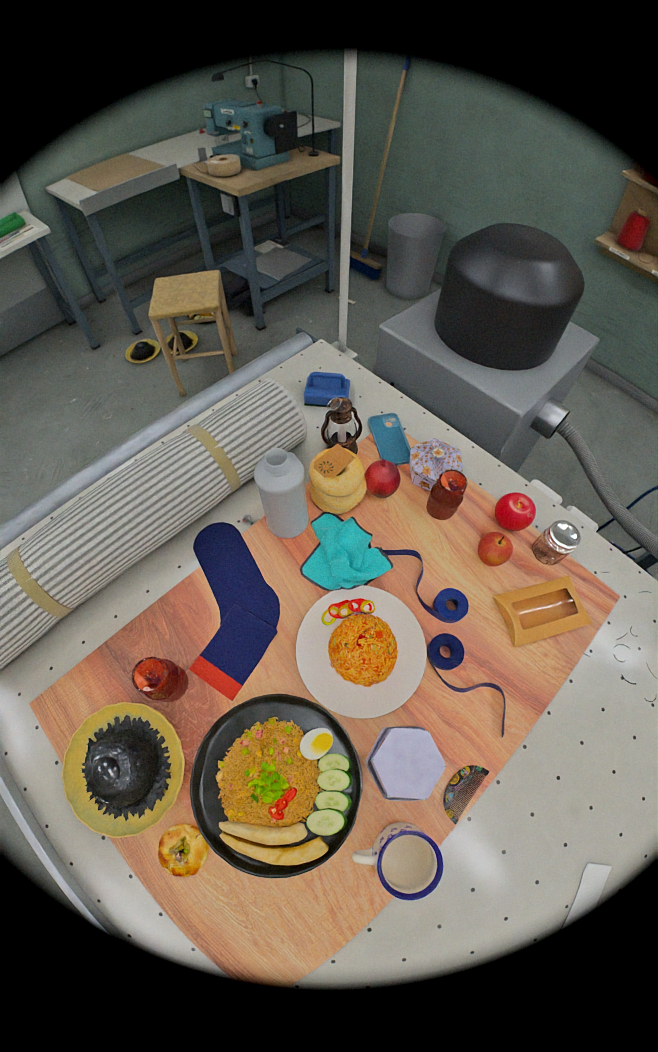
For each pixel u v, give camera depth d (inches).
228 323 83.35
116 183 71.18
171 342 90.81
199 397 40.72
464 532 33.14
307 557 31.94
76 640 28.71
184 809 23.51
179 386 81.71
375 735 25.83
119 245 97.61
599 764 24.67
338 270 108.39
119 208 91.17
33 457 76.61
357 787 23.80
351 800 23.54
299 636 28.20
